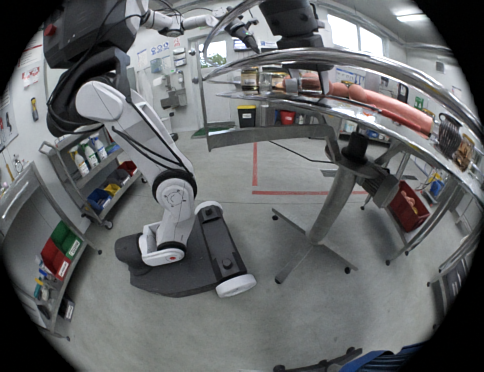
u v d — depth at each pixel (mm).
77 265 544
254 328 446
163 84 2418
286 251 800
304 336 362
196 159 1857
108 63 190
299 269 690
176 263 608
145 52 1897
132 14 110
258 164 1657
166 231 493
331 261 685
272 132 293
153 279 521
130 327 350
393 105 213
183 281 533
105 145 1180
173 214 403
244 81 410
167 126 2794
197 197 1258
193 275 562
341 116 65
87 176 679
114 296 481
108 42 120
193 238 736
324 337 322
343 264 645
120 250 466
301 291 579
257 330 436
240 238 909
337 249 641
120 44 163
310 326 401
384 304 309
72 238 564
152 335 355
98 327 239
